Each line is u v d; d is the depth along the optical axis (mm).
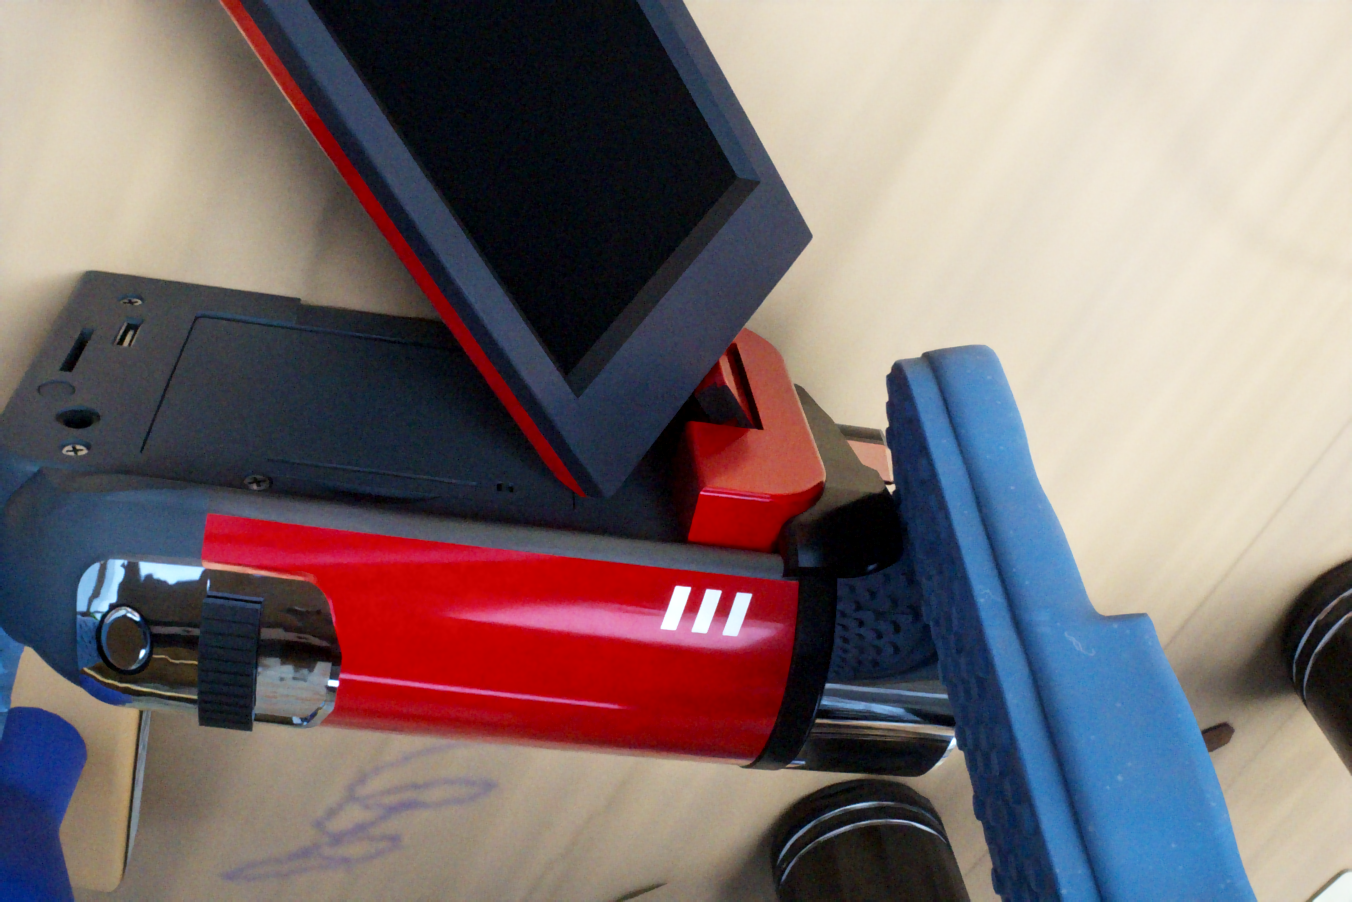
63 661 145
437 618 147
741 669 155
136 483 142
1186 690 251
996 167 195
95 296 178
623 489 167
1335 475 231
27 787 184
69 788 193
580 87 156
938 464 143
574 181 156
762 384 180
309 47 129
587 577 151
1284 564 239
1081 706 120
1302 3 187
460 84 144
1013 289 205
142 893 245
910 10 182
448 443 167
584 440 155
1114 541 231
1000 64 187
